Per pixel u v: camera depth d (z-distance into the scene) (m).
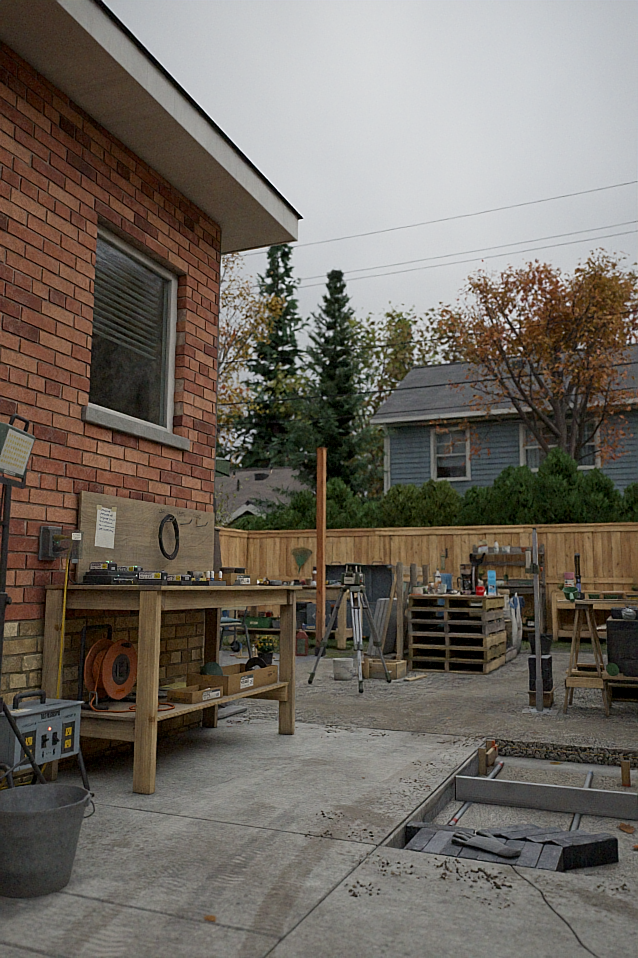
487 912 2.057
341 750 4.041
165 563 4.384
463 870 2.359
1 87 3.433
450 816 3.181
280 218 5.176
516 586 11.965
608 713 5.145
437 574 8.745
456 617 8.075
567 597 5.397
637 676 5.116
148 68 3.806
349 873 2.338
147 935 1.904
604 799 3.195
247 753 3.959
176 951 1.823
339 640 10.210
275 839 2.627
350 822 2.820
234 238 5.421
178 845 2.559
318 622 9.346
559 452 13.687
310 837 2.648
